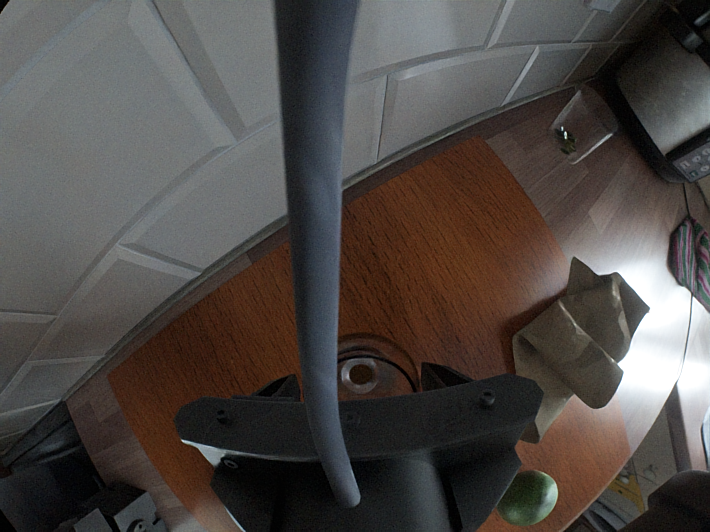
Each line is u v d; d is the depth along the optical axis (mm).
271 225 237
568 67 230
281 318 225
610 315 178
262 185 174
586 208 252
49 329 102
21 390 102
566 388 189
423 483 57
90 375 198
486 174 254
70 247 82
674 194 271
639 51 192
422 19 100
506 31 128
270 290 230
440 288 231
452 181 252
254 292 229
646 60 179
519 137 269
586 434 192
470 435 51
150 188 105
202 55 66
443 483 69
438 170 254
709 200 265
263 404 69
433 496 53
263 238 236
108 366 208
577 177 261
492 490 54
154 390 206
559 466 185
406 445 52
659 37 142
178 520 166
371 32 98
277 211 219
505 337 222
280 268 234
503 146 264
